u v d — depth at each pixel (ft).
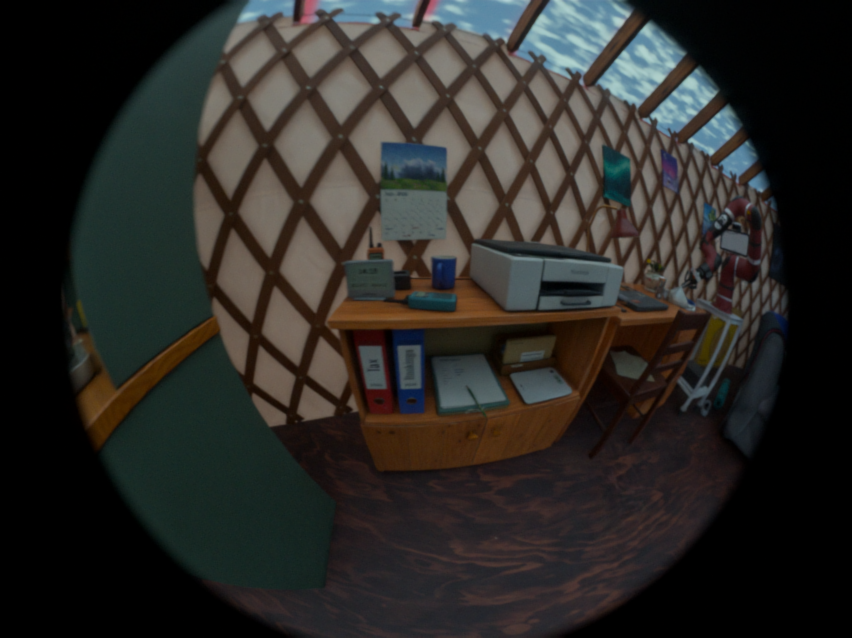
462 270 3.200
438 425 1.978
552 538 1.223
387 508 1.924
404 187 2.498
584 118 2.488
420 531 1.620
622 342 3.433
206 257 1.791
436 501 2.053
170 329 0.504
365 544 1.374
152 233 0.363
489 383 2.318
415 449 2.147
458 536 1.532
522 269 1.416
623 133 2.384
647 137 2.298
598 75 1.614
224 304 2.044
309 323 2.719
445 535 1.558
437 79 1.984
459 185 2.701
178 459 0.335
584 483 1.856
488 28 1.477
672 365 1.548
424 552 1.330
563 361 2.489
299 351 2.860
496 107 2.335
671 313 1.802
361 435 3.119
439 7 1.087
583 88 2.154
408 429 1.976
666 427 2.038
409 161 2.380
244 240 1.971
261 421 1.108
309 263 2.543
